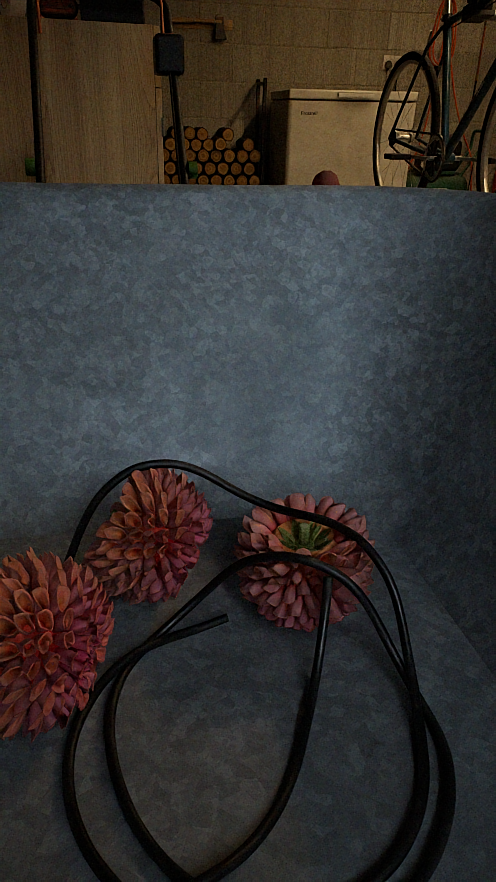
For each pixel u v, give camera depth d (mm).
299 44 4708
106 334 554
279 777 328
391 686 382
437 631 424
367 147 4502
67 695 326
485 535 453
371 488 553
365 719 360
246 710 364
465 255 557
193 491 430
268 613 411
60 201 557
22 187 558
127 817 303
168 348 562
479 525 461
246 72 4715
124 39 1878
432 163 2773
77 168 1991
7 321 540
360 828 306
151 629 419
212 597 448
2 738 330
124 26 1865
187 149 4578
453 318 550
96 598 343
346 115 4390
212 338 570
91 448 543
